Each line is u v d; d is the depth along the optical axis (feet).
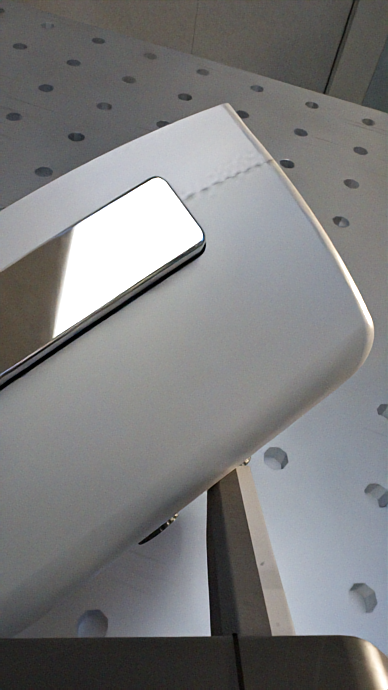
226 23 3.330
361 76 3.263
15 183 1.243
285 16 3.203
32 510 0.307
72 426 0.313
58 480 0.310
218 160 0.350
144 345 0.323
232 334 0.334
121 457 0.317
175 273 0.331
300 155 1.463
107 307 0.307
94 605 0.740
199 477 0.330
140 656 0.172
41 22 1.724
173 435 0.323
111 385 0.318
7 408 0.308
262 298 0.340
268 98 1.623
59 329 0.300
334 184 1.403
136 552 0.789
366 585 0.806
